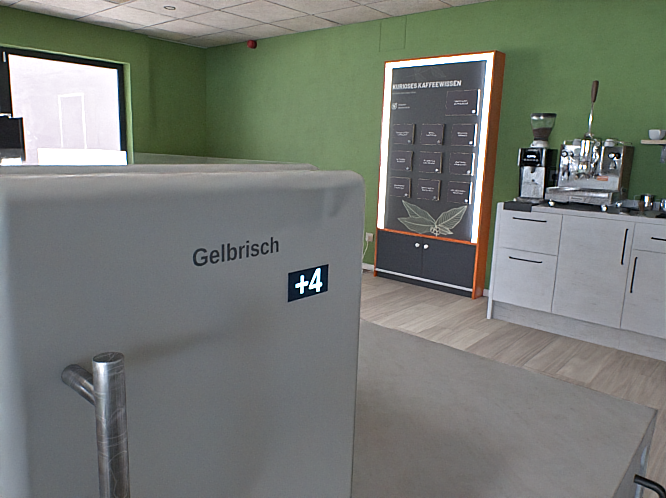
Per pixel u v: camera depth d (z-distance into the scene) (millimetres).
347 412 409
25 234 212
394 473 582
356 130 5304
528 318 3783
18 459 224
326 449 395
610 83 3735
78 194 227
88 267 234
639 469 745
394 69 4724
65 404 235
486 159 4222
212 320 293
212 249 285
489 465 603
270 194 312
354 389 413
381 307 4136
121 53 5876
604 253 3347
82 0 4651
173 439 284
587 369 3071
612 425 702
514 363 3122
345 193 367
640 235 3200
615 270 3316
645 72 3585
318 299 361
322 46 5470
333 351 383
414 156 4694
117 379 205
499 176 4363
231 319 303
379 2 4390
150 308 261
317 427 382
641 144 3652
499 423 697
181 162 351
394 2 4375
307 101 5704
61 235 223
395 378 824
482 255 4443
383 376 829
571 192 3477
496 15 4219
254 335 319
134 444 266
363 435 657
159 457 279
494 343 3438
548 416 721
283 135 6015
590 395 788
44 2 4763
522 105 4167
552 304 3607
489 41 4283
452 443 646
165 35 6059
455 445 642
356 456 612
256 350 323
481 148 4232
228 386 309
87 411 244
